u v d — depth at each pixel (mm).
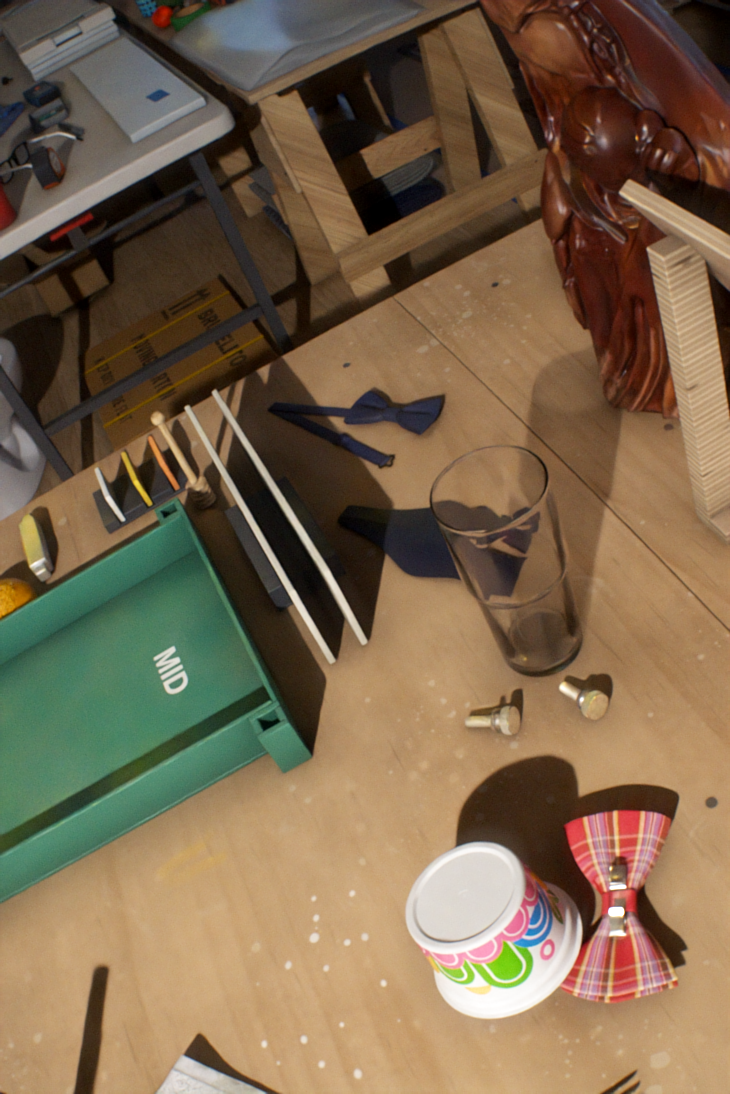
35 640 952
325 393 1062
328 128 3184
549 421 928
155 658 891
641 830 634
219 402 953
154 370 2413
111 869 769
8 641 941
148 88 2187
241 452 1044
